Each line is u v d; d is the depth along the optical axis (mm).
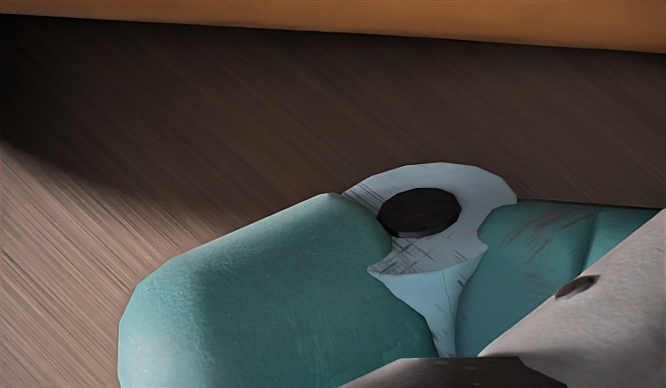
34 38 266
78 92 261
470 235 116
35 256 260
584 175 229
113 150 257
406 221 119
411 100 240
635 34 202
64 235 259
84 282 256
